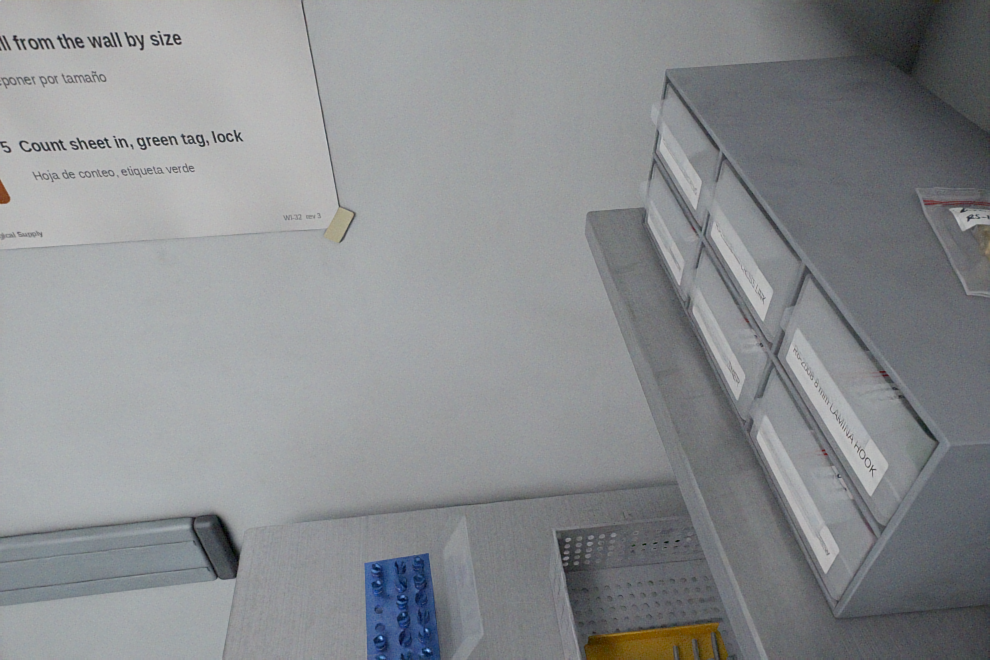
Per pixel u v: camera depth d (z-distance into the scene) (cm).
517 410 89.1
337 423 87.1
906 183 39.2
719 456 42.0
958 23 58.6
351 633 80.3
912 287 32.6
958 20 58.6
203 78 57.9
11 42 54.7
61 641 113.2
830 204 37.8
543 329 80.4
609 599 82.9
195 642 118.4
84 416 81.6
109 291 70.7
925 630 34.3
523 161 66.1
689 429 43.5
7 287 69.2
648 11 58.3
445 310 77.0
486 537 89.0
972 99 57.7
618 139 65.6
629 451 97.2
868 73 50.1
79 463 86.7
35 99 57.6
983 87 56.6
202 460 88.8
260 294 72.9
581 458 97.1
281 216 67.0
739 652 77.9
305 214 67.1
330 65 58.4
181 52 56.4
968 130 43.6
